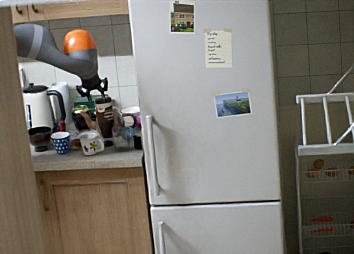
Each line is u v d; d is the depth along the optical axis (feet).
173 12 12.088
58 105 14.514
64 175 13.187
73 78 14.722
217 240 13.044
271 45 12.120
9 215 6.915
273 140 12.495
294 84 14.376
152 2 12.077
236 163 12.652
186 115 12.513
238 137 12.533
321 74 14.280
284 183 14.904
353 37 14.045
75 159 13.054
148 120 12.378
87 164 12.977
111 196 13.215
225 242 13.041
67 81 14.748
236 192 12.785
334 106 14.418
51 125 14.104
